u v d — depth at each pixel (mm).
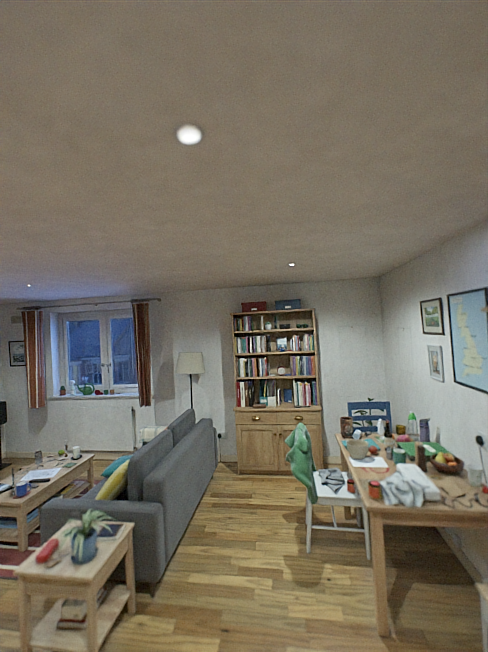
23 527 2623
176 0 514
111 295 4356
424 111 822
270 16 548
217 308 4228
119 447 4371
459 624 1812
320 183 1212
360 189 1286
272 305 4107
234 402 4184
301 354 4016
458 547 2275
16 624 1958
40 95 700
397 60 655
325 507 3031
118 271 2712
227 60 634
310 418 3637
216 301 4230
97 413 4428
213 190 1225
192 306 4285
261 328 4101
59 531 1977
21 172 1019
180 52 610
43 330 4658
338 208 1487
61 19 535
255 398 4110
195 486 2885
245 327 3923
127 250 2042
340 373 3964
